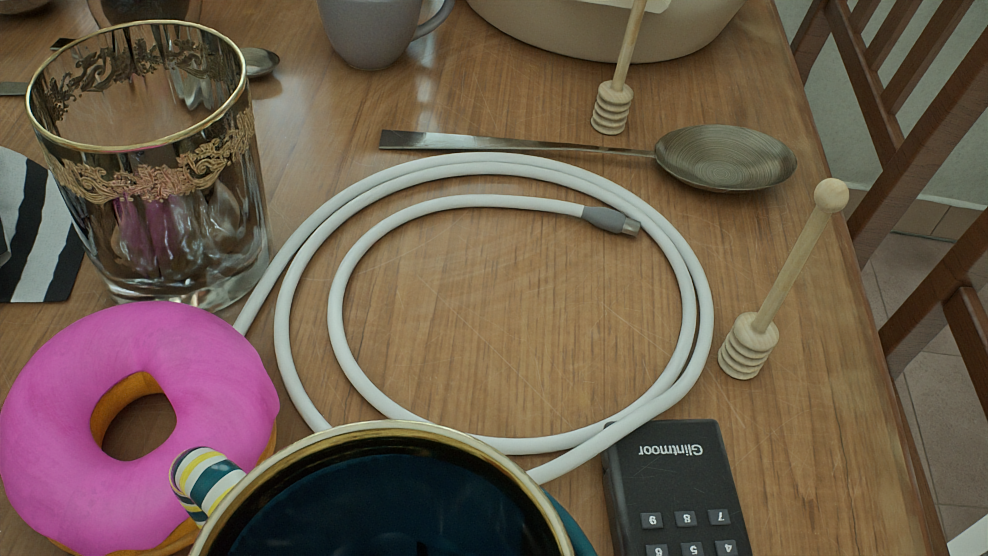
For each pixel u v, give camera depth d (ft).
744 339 1.055
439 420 1.021
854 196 4.893
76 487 0.774
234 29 1.556
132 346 0.908
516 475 0.552
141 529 0.771
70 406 0.843
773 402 1.094
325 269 1.166
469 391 1.055
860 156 4.665
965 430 4.079
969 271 2.076
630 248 1.262
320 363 1.058
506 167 1.329
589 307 1.173
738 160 1.419
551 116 1.468
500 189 1.320
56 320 1.053
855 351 1.171
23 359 1.006
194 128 0.853
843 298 1.242
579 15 1.467
